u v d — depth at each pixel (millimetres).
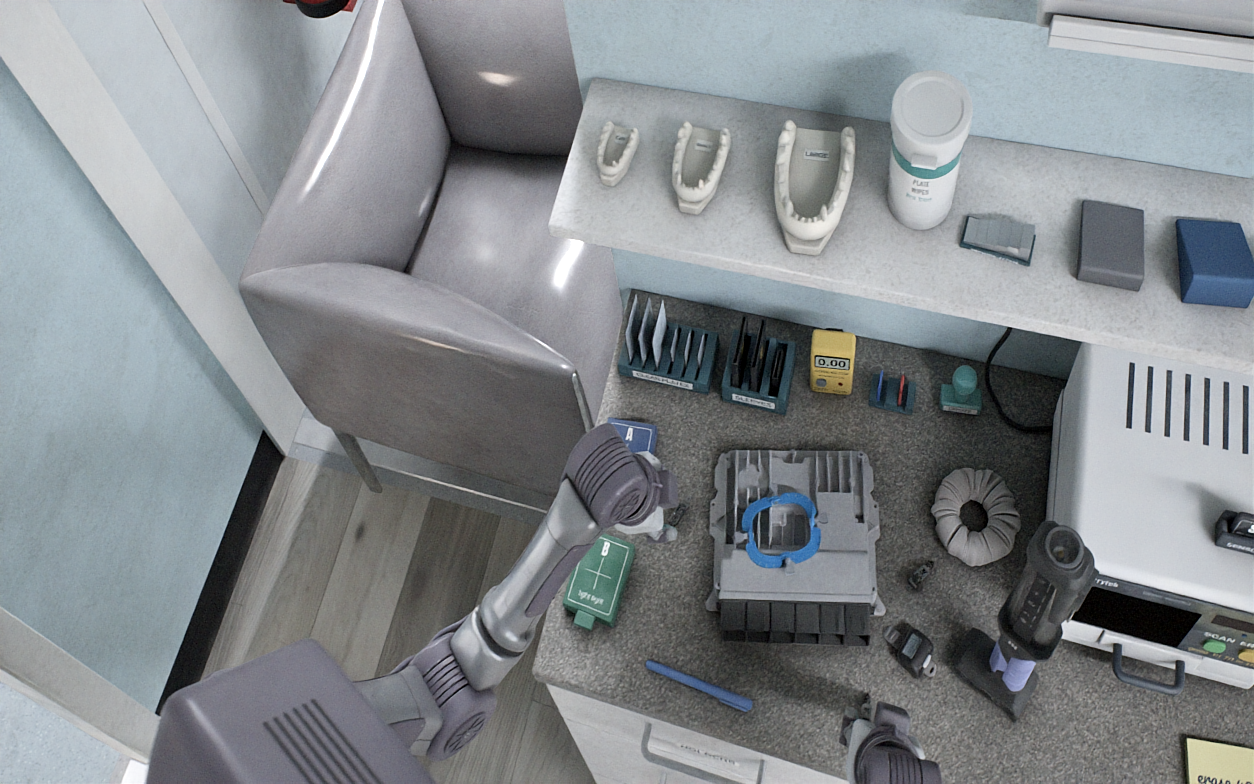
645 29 1213
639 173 1225
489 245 2188
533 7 2139
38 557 1933
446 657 1260
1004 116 1143
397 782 687
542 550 1198
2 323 1783
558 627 1413
